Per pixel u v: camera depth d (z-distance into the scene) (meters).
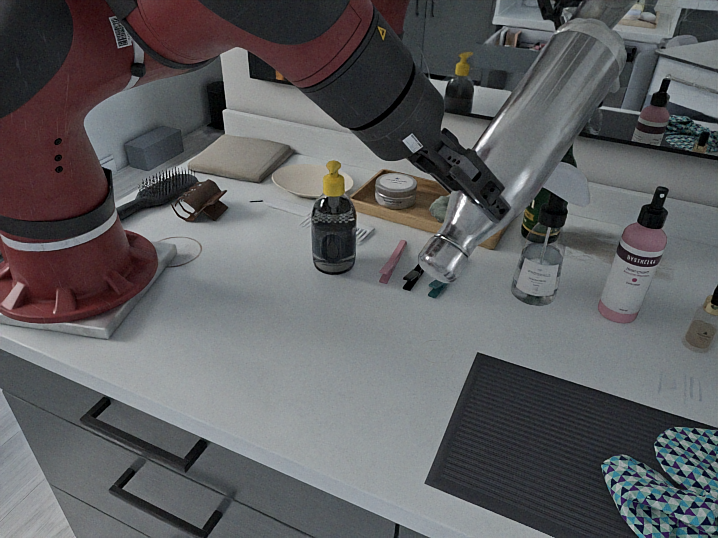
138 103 2.983
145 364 0.653
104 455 0.814
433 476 0.540
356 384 0.636
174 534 0.861
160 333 0.697
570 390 0.634
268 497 0.668
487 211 0.519
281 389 0.627
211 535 0.802
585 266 0.839
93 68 0.540
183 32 0.407
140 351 0.671
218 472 0.689
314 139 1.106
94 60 0.536
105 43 0.535
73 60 0.523
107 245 0.708
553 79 0.542
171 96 3.193
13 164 0.580
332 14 0.368
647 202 0.901
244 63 1.101
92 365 0.650
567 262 0.847
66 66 0.523
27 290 0.695
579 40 0.547
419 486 0.533
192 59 0.451
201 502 0.757
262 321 0.720
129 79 0.583
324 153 1.114
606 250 0.875
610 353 0.687
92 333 0.682
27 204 0.620
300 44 0.378
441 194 1.006
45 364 0.677
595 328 0.725
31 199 0.617
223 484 0.700
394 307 0.750
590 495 0.527
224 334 0.698
